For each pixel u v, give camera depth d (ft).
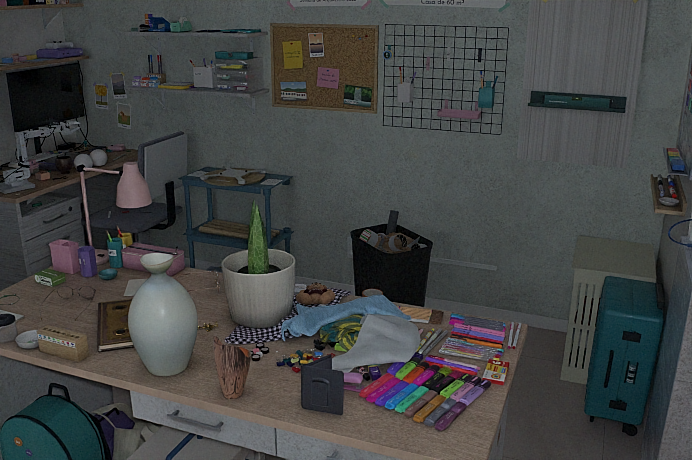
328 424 4.905
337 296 6.876
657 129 9.930
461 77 10.766
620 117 9.890
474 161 11.117
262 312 6.181
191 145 13.063
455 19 10.516
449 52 10.622
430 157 11.374
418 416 4.936
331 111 11.772
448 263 11.810
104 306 6.558
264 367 5.650
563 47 9.880
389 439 4.740
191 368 5.625
